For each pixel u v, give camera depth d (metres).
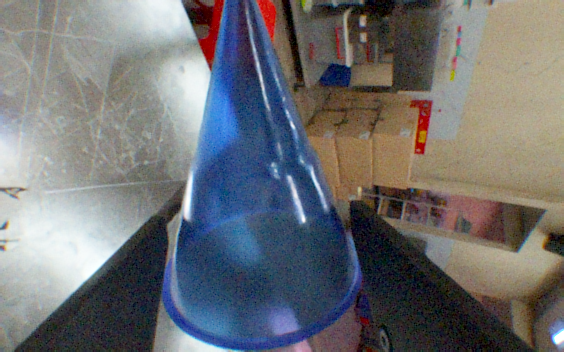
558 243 2.974
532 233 3.253
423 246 4.033
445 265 4.373
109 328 0.058
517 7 1.957
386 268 0.072
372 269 0.082
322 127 2.512
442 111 2.690
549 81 2.176
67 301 0.051
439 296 0.050
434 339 0.053
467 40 2.210
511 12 1.989
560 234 3.100
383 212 4.545
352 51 2.113
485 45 2.187
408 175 2.408
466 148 2.858
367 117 2.465
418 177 3.358
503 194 2.945
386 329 0.075
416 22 1.566
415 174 3.370
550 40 2.005
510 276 3.926
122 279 0.064
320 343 4.318
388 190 6.954
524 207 5.162
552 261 3.419
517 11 1.972
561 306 3.305
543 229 3.151
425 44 1.623
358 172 2.560
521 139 2.568
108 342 0.057
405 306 0.063
